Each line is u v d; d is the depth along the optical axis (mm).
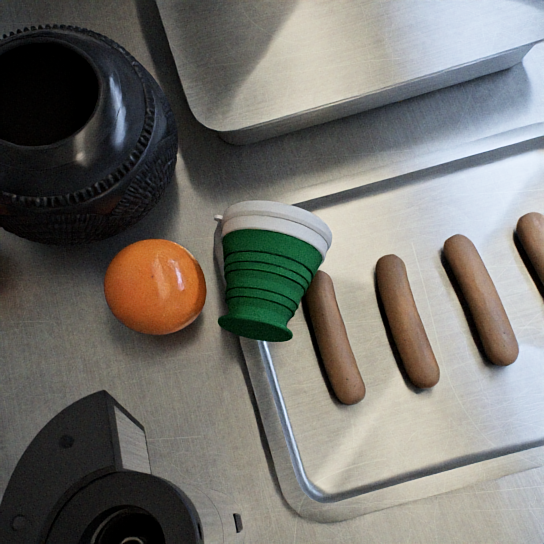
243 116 554
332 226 592
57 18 671
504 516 515
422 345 532
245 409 545
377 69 564
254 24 579
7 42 515
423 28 572
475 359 551
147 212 555
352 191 587
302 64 565
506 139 592
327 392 546
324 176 609
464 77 618
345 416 539
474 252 556
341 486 523
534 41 566
